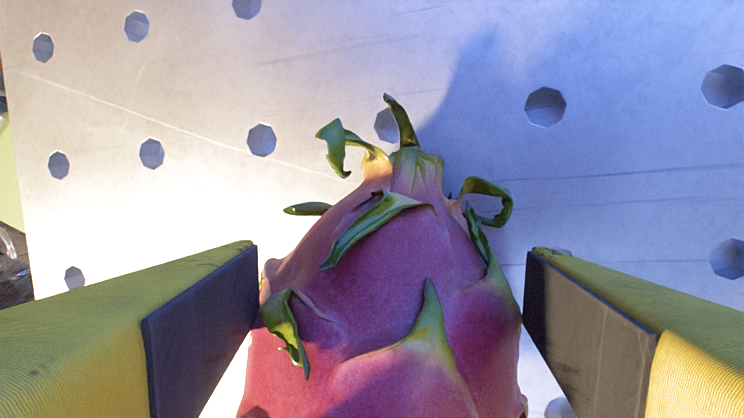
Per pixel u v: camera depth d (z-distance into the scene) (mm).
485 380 100
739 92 139
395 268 105
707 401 51
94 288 72
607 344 72
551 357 96
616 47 143
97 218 203
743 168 136
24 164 211
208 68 181
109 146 197
